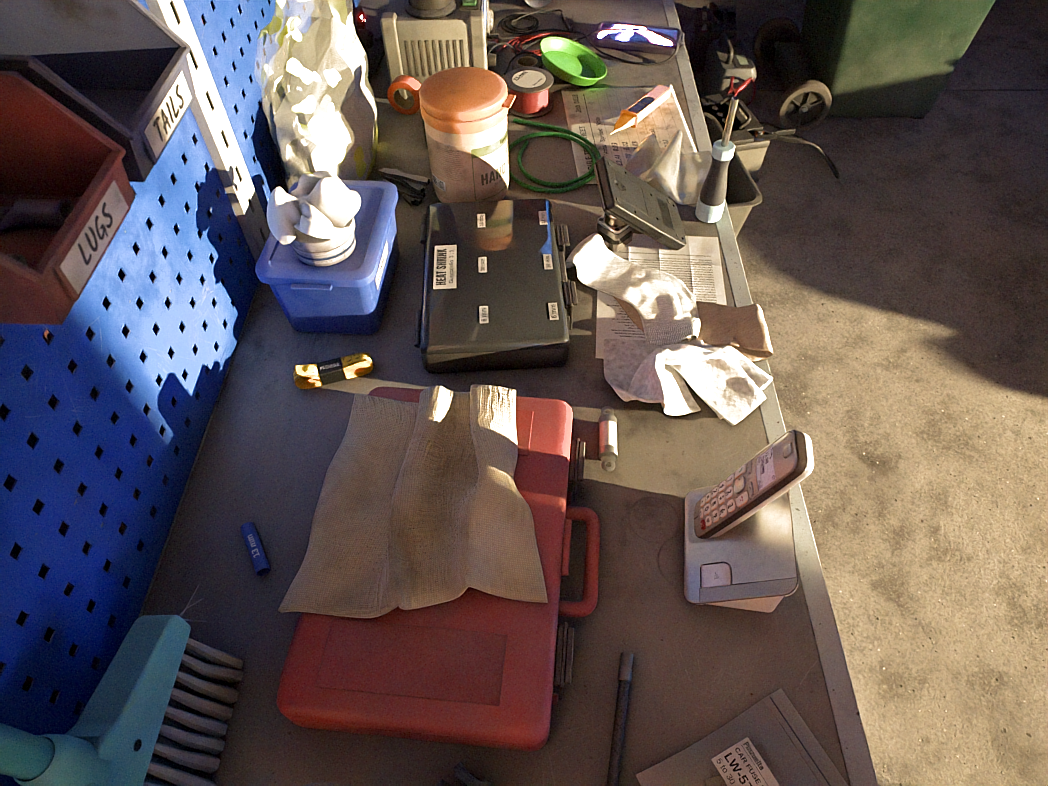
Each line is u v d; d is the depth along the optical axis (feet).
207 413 2.759
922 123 9.271
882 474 5.968
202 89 2.628
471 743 2.002
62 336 1.917
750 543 2.266
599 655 2.210
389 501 2.317
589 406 2.814
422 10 3.883
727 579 2.237
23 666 1.776
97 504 2.072
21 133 1.221
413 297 3.205
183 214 2.568
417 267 3.329
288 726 2.090
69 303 1.147
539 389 2.869
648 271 3.274
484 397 2.546
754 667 2.184
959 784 4.535
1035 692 4.878
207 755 1.986
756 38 9.919
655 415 2.784
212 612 2.305
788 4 11.454
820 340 6.916
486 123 3.205
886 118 9.352
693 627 2.262
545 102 4.130
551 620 2.086
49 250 1.083
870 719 4.779
